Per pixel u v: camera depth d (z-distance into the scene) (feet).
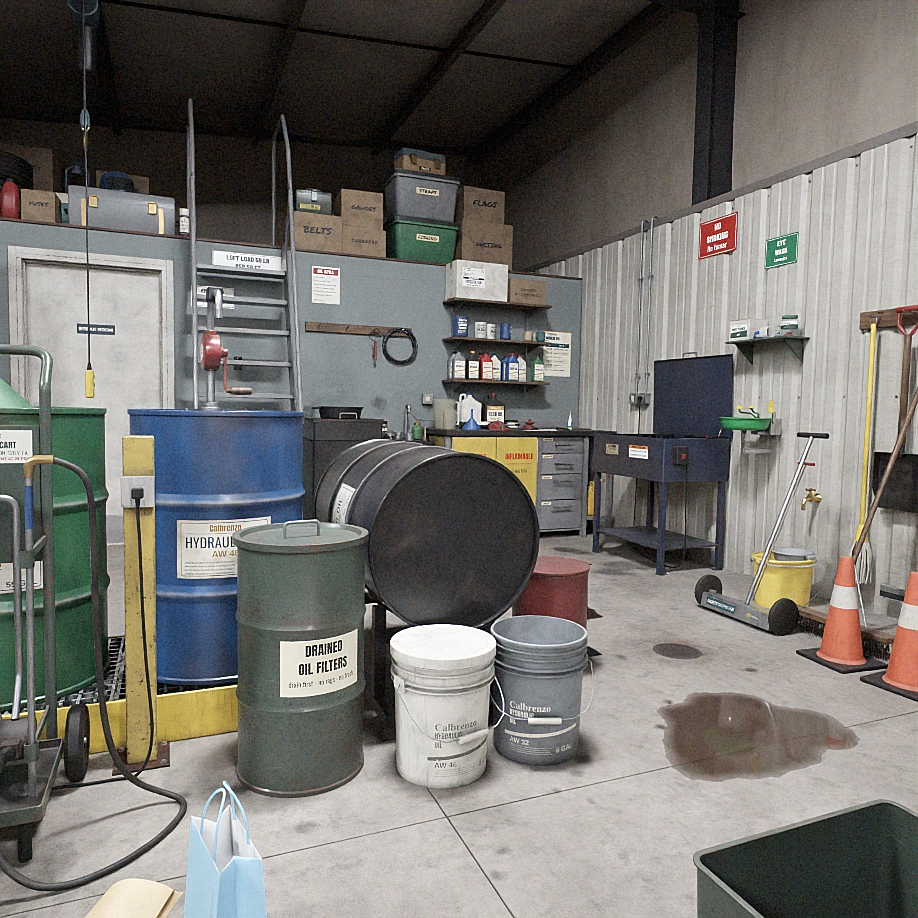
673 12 18.333
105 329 16.177
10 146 19.409
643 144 19.563
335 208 19.189
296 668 6.055
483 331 18.825
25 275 15.405
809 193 13.438
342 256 17.938
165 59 20.505
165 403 16.528
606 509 19.287
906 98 12.663
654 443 14.762
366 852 5.391
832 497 12.978
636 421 18.410
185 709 7.108
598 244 19.918
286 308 16.632
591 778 6.538
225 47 19.958
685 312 16.585
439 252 19.441
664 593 13.258
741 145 16.284
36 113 23.471
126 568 6.446
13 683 6.647
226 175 26.207
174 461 7.168
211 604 7.285
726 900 3.140
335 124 25.978
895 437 11.885
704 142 16.090
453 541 7.266
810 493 13.123
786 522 13.944
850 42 13.637
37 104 23.146
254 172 26.576
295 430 7.898
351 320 18.142
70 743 6.094
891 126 12.951
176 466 7.169
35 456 5.262
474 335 19.507
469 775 6.396
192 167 15.268
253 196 26.619
